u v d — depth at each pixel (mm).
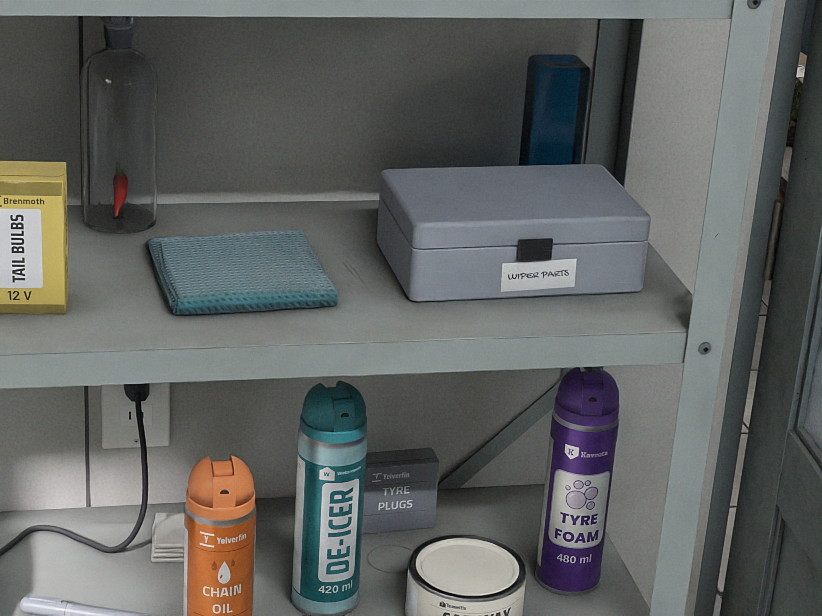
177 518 1841
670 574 1670
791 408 1886
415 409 1926
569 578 1784
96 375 1470
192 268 1578
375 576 1801
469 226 1565
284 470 1924
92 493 1889
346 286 1609
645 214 1609
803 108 1850
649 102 1831
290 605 1746
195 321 1523
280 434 1905
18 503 1876
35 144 1719
